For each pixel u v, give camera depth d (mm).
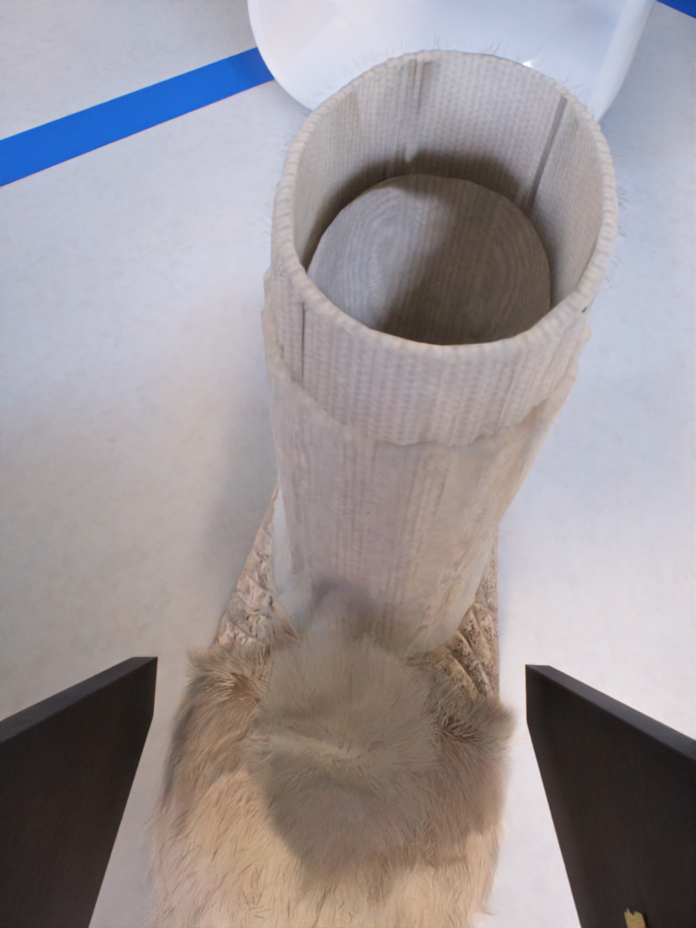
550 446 172
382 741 84
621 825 72
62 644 138
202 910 90
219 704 101
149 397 175
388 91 72
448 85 74
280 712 89
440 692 102
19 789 61
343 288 99
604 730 77
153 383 177
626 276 210
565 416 178
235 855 89
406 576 75
